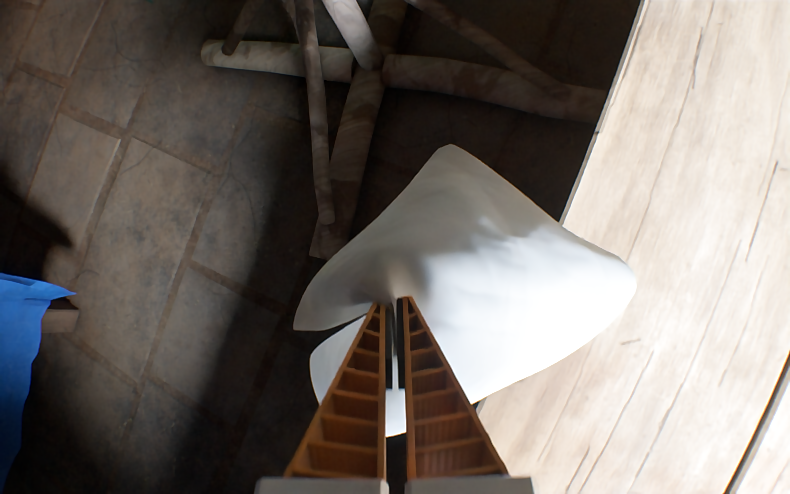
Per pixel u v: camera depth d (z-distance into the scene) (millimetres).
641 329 334
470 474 136
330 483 130
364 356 179
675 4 339
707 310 323
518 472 347
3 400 1103
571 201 352
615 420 333
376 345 188
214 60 1256
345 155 1129
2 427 1132
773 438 302
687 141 333
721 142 326
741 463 315
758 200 317
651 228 336
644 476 325
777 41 317
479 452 147
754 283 315
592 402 338
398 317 196
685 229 330
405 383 169
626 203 341
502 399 354
